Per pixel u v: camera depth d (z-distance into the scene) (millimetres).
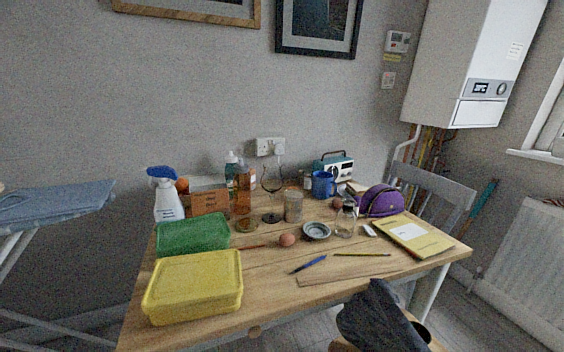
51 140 806
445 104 1057
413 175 1073
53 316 1056
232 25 845
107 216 969
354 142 1270
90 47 748
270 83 990
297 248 673
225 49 883
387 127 1310
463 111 1045
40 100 756
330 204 943
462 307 1310
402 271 599
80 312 1094
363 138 1281
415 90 1195
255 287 536
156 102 871
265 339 1111
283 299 508
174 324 447
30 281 962
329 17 962
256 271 584
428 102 1134
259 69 953
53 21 697
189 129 949
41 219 599
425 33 1114
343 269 595
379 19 1049
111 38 757
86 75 771
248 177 1016
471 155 1359
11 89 722
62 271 992
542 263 1039
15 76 714
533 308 1087
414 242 693
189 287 452
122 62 791
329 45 1008
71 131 816
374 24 1050
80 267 1012
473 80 989
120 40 767
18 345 769
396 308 530
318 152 1213
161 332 432
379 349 630
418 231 750
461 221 1450
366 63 1111
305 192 1047
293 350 1068
